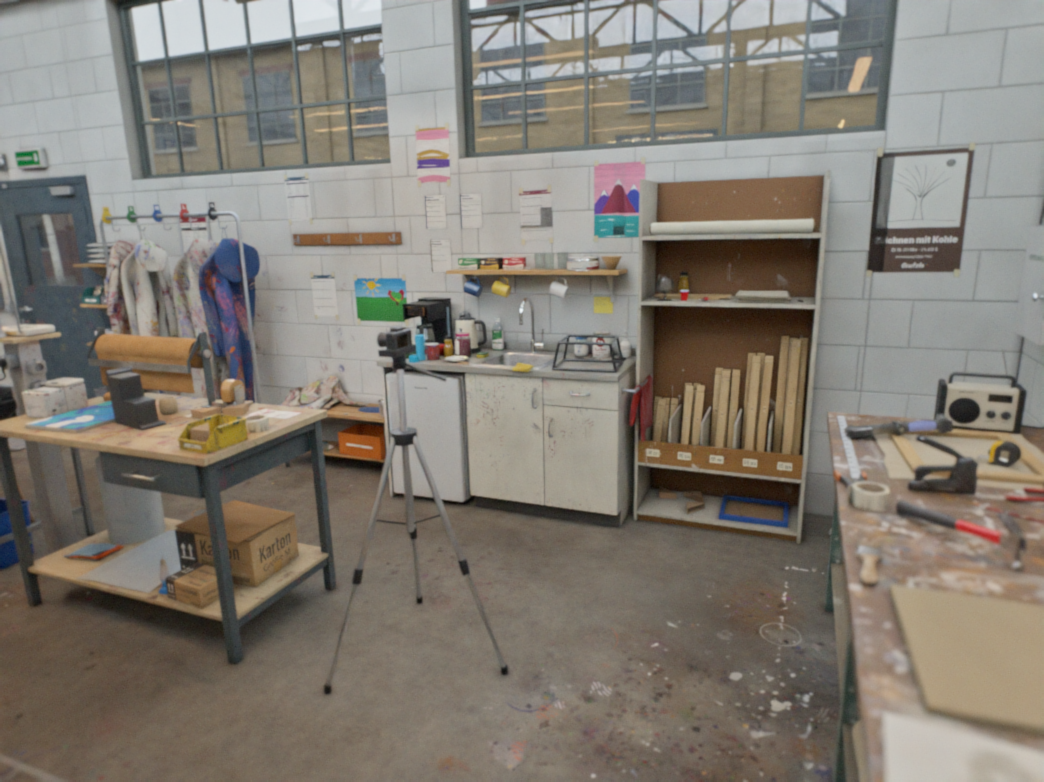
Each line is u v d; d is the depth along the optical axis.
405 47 4.201
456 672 2.601
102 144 5.335
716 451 3.637
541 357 4.157
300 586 3.259
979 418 2.543
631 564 3.402
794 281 3.647
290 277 4.939
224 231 5.072
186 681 2.582
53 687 2.565
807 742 2.213
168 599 2.791
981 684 1.135
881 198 3.425
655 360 4.033
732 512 3.822
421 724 2.331
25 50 5.417
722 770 2.107
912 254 3.429
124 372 2.912
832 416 2.785
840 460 2.270
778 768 2.110
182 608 2.732
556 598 3.105
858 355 3.636
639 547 3.580
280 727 2.331
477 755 2.188
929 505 1.897
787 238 3.611
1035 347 3.159
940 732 1.048
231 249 4.597
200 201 5.094
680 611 2.979
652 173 3.817
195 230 5.168
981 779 0.958
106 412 3.025
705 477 4.082
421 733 2.289
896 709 1.108
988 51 3.131
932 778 0.962
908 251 3.433
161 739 2.287
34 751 2.246
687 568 3.350
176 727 2.342
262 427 2.741
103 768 2.168
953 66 3.193
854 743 1.836
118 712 2.422
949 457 2.272
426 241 4.453
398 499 4.291
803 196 3.537
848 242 3.527
